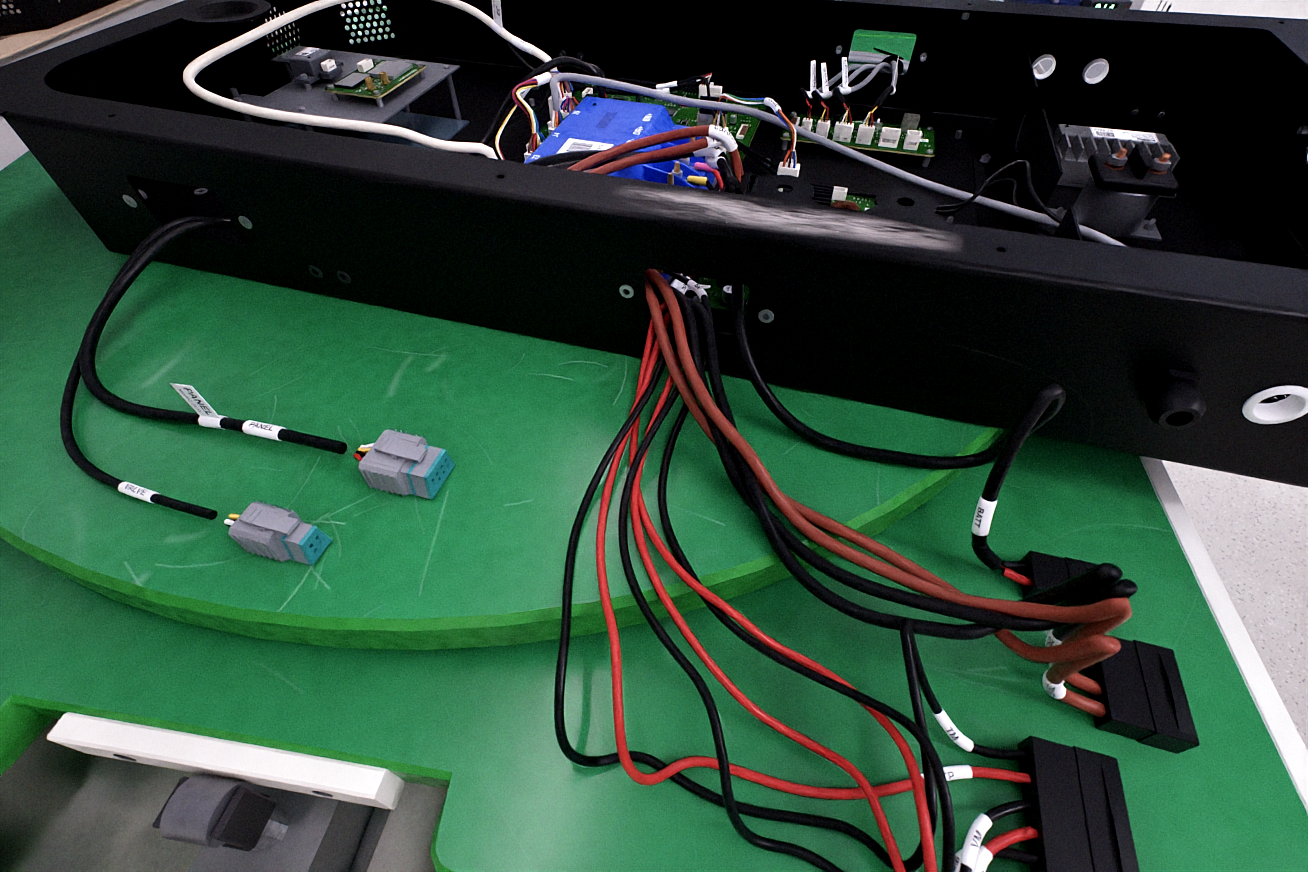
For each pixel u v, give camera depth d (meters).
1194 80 0.563
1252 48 0.538
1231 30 0.533
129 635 0.316
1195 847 0.257
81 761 0.400
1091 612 0.236
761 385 0.339
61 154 0.404
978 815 0.263
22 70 0.441
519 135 0.604
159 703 0.294
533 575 0.291
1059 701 0.294
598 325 0.379
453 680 0.300
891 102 0.642
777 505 0.304
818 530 0.300
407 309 0.419
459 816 0.263
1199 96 0.571
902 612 0.323
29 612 0.324
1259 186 0.530
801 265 0.309
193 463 0.336
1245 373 0.286
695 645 0.274
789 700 0.294
